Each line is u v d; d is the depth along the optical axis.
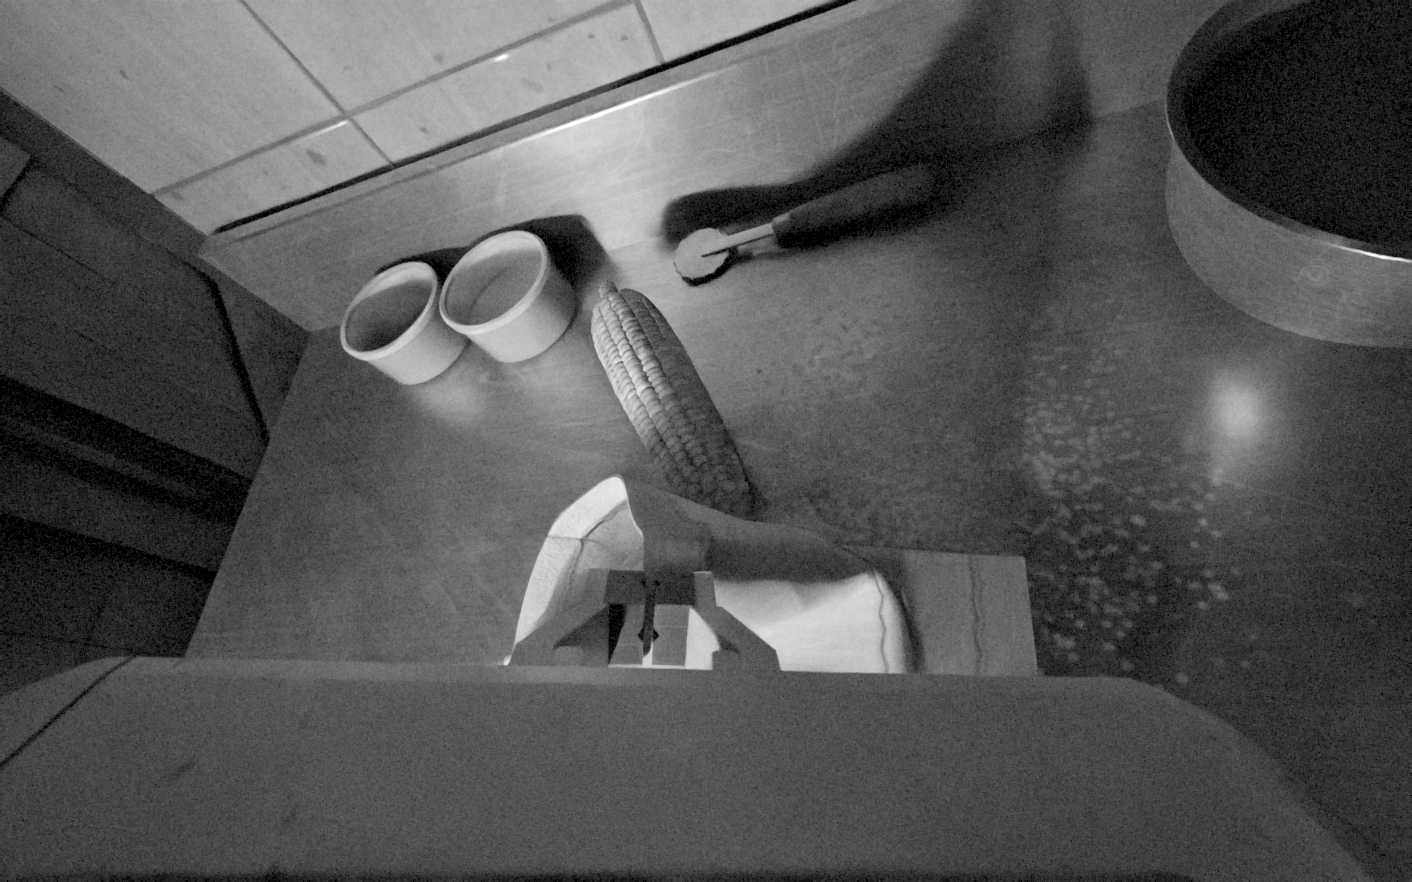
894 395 0.320
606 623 0.141
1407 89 0.223
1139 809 0.087
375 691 0.098
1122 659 0.236
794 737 0.095
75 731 0.088
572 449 0.380
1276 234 0.207
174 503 1.322
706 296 0.398
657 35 0.344
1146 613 0.240
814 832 0.081
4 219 1.103
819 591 0.217
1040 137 0.361
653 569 0.158
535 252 0.430
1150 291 0.297
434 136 0.403
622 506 0.311
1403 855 0.190
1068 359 0.296
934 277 0.343
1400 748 0.200
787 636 0.261
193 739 0.088
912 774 0.090
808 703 0.102
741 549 0.188
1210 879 0.078
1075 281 0.313
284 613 0.405
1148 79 0.331
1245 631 0.227
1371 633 0.215
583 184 0.400
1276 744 0.211
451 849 0.076
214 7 0.337
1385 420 0.241
